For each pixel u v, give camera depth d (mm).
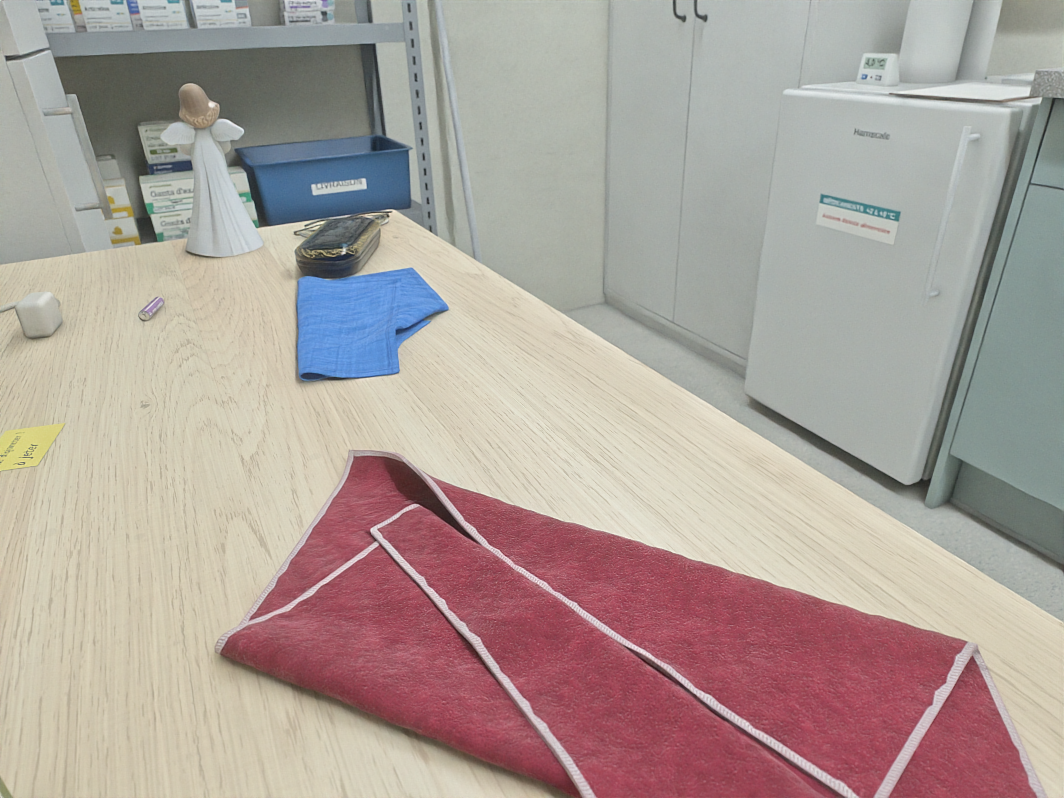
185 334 681
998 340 1384
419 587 361
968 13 1592
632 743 276
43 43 1242
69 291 803
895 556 379
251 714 303
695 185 2187
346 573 372
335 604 352
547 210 2554
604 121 2517
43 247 979
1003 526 1536
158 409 548
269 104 1996
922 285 1466
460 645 327
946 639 316
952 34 1598
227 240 904
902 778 267
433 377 584
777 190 1743
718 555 383
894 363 1571
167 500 442
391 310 702
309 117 2058
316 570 378
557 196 2550
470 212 2198
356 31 1666
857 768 269
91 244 1104
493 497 435
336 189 1839
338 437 503
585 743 275
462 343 644
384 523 405
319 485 452
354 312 714
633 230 2532
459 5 2128
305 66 2000
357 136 2099
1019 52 1728
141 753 288
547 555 380
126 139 1871
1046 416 1340
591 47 2381
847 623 327
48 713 306
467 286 781
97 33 1443
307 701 308
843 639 322
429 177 1889
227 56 1902
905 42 1662
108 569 386
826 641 322
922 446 1576
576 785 258
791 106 1645
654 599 349
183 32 1510
